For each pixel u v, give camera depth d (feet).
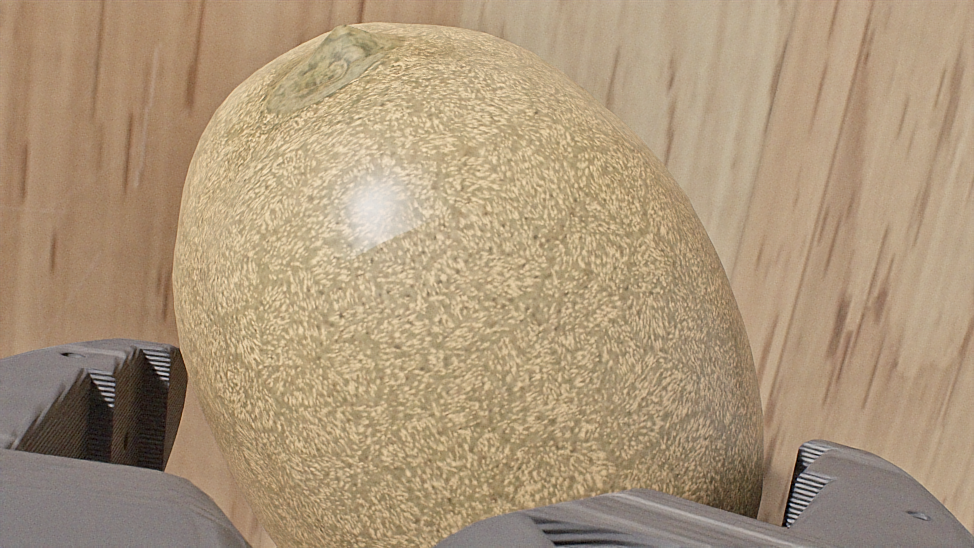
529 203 0.282
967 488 0.520
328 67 0.323
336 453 0.284
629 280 0.290
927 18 0.440
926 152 0.459
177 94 0.393
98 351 0.344
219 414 0.313
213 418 0.322
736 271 0.459
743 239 0.455
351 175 0.281
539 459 0.282
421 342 0.275
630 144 0.312
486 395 0.277
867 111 0.447
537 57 0.346
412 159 0.281
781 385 0.481
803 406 0.486
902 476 0.338
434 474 0.281
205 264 0.307
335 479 0.287
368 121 0.288
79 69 0.384
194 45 0.389
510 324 0.277
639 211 0.299
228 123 0.335
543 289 0.279
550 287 0.280
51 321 0.410
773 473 0.494
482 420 0.278
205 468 0.441
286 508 0.308
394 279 0.274
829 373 0.483
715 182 0.444
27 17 0.375
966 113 0.456
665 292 0.297
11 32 0.375
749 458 0.324
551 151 0.291
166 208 0.405
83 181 0.396
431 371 0.275
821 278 0.468
